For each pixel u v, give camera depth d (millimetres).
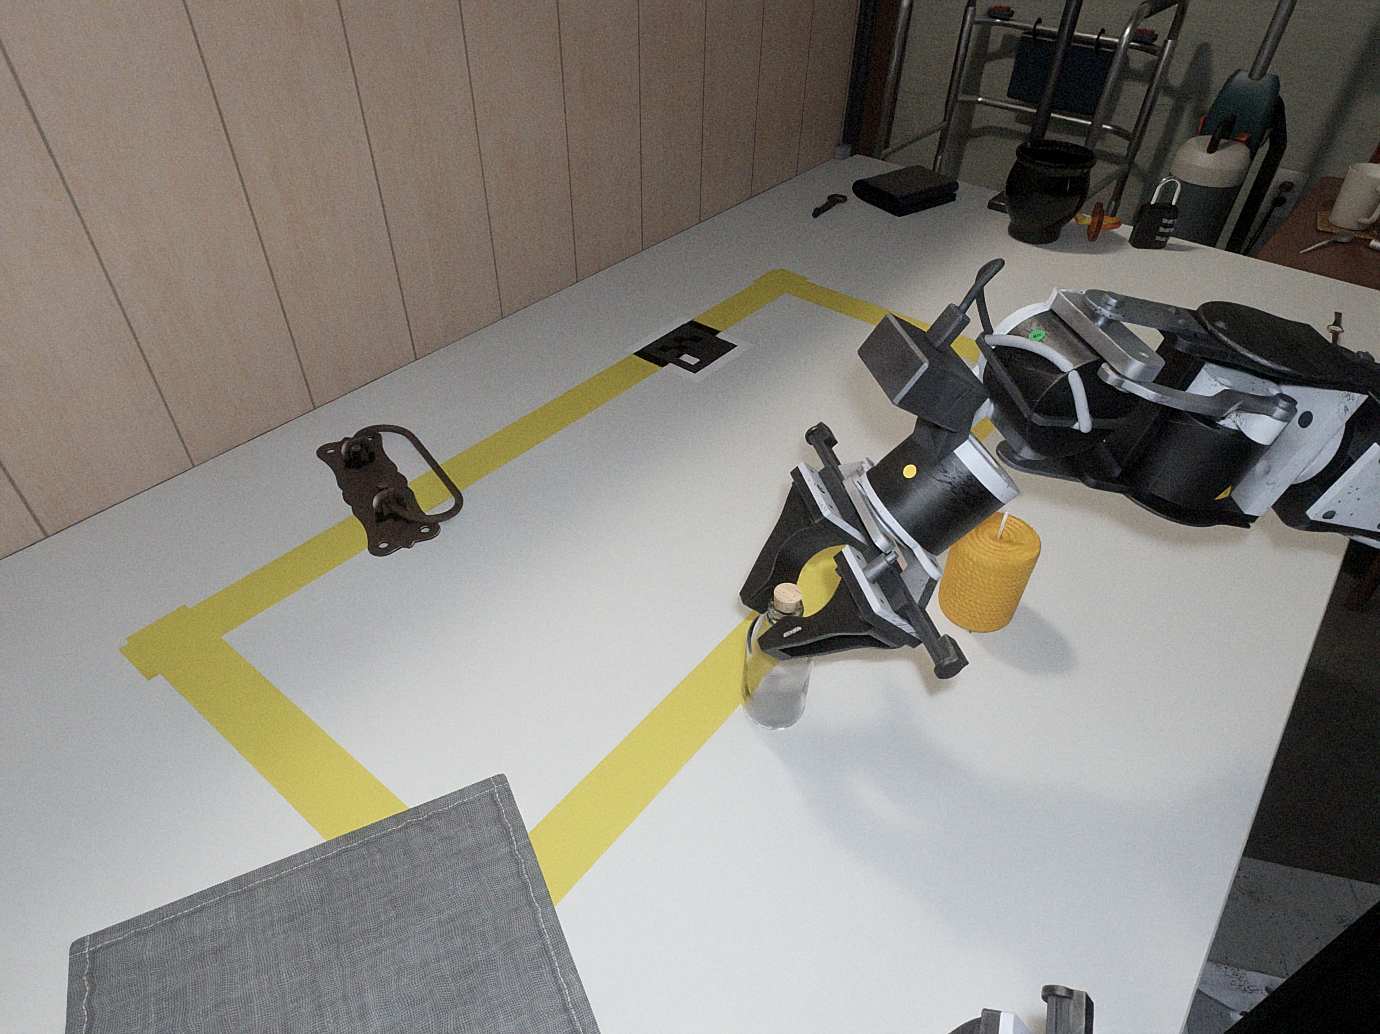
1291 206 2274
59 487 628
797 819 479
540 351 849
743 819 478
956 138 2749
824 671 557
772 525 662
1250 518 434
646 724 523
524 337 868
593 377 815
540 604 596
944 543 425
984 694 546
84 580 604
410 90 709
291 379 736
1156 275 1003
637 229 1004
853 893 448
